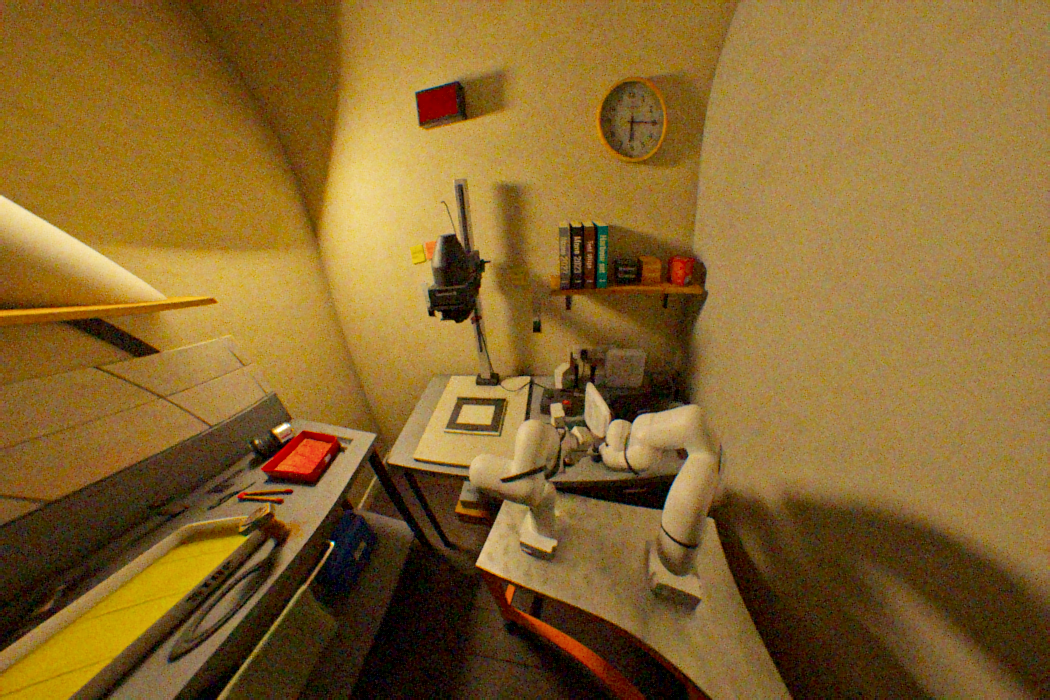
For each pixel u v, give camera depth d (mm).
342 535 1041
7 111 712
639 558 677
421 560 1301
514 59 860
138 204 777
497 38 834
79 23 793
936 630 461
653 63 817
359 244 1252
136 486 759
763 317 656
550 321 1327
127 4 851
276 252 1036
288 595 1055
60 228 715
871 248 451
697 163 939
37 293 631
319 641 648
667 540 443
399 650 1012
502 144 1010
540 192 1081
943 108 426
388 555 1140
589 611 583
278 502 735
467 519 1501
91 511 730
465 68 885
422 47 865
